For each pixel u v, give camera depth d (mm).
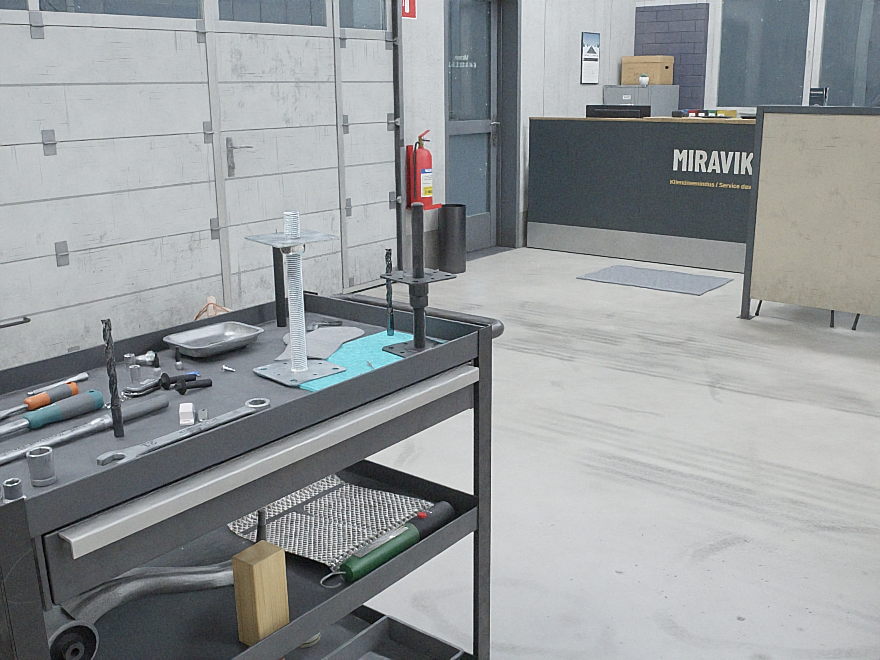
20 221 3893
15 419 1189
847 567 2402
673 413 3574
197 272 4711
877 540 2543
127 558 976
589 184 6832
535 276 6201
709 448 3223
